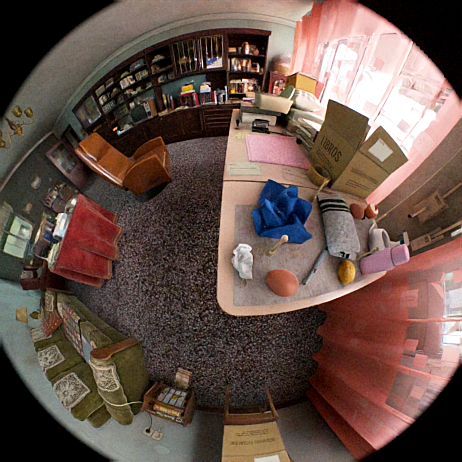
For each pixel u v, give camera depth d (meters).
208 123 1.760
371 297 0.334
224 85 1.094
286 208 0.300
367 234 0.322
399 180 0.181
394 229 0.307
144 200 1.290
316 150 0.425
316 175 0.370
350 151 0.230
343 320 0.545
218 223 1.168
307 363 0.576
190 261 1.022
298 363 0.594
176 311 0.836
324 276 0.270
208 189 1.338
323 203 0.341
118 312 0.732
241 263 0.283
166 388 0.358
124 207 1.275
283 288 0.214
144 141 1.666
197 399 0.373
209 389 0.470
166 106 1.277
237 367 0.621
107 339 0.352
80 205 0.478
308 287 0.261
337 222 0.290
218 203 1.259
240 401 0.388
